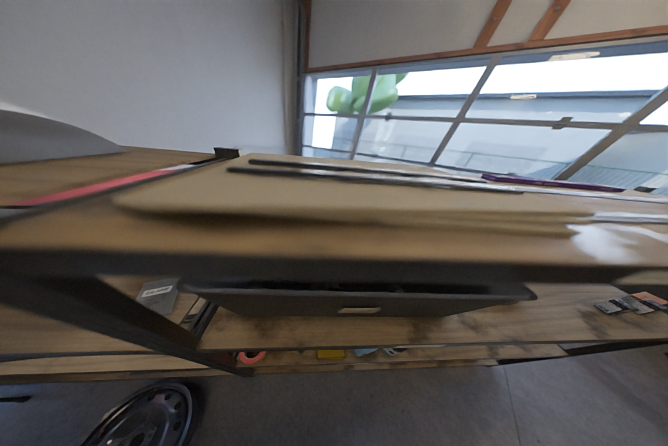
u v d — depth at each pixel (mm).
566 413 1114
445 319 574
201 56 1539
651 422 1114
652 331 609
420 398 1113
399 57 1624
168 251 139
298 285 632
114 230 152
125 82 1302
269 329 492
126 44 1221
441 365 1191
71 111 1194
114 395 998
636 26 1005
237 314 514
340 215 200
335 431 955
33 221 153
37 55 1016
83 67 1144
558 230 228
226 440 893
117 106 1331
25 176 246
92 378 970
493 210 221
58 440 845
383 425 992
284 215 205
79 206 184
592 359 1436
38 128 331
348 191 234
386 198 222
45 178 246
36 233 139
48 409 929
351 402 1065
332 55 1938
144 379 1070
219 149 563
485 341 520
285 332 489
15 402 926
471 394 1155
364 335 502
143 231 155
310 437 927
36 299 186
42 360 703
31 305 196
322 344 470
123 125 1404
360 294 341
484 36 1301
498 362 1239
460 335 529
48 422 891
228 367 712
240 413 981
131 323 263
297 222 198
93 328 266
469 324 566
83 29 1078
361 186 266
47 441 840
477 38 1335
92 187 1451
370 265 165
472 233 216
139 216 177
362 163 517
